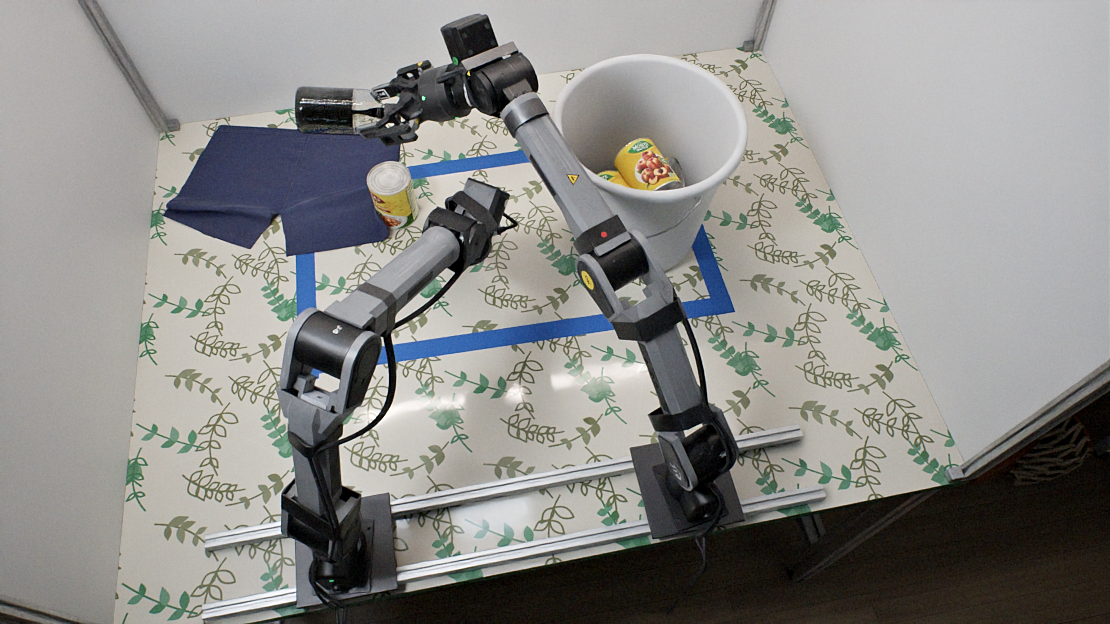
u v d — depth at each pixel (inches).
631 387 48.46
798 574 70.24
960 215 42.47
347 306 32.84
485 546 43.38
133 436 46.85
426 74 41.71
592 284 36.86
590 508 44.48
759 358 49.50
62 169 43.89
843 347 49.89
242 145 59.08
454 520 44.14
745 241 54.31
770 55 63.09
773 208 55.84
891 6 45.59
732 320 50.97
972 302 42.67
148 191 55.82
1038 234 36.91
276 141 59.28
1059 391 37.21
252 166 57.97
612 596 72.18
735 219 55.33
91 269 45.40
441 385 48.58
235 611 40.85
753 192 56.62
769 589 72.45
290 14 53.99
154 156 58.05
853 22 49.97
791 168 57.81
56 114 44.21
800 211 55.69
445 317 51.16
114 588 42.03
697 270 53.05
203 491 45.06
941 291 45.34
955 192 42.58
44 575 35.95
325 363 31.33
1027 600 71.80
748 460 45.95
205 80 57.36
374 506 43.54
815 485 44.36
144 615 41.50
